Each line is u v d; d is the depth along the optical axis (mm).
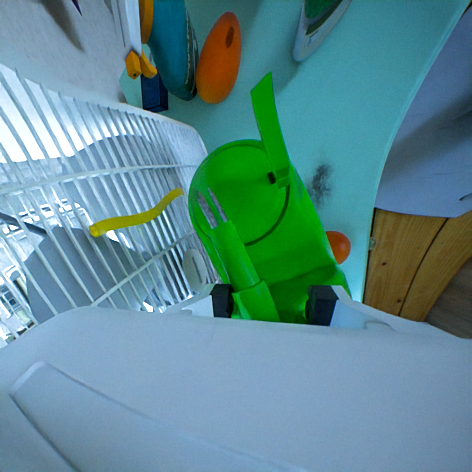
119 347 55
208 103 287
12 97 105
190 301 87
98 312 81
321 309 66
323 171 282
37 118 140
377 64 216
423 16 203
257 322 50
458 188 558
